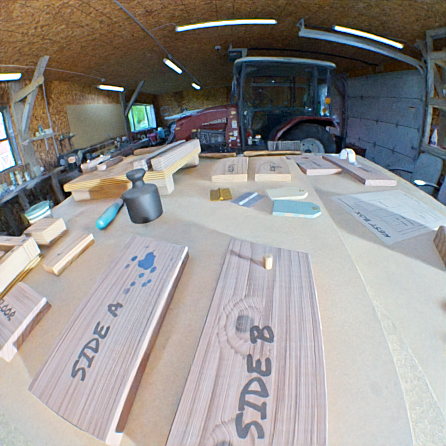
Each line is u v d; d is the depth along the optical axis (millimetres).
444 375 93
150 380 132
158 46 2398
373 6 972
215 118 2943
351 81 3996
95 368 120
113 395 103
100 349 136
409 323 161
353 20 1409
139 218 359
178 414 96
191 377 121
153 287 202
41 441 59
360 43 1750
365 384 107
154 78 4559
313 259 246
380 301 198
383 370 112
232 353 136
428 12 616
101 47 1819
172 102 7984
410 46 1512
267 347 138
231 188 484
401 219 345
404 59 1728
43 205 375
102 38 1581
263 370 122
